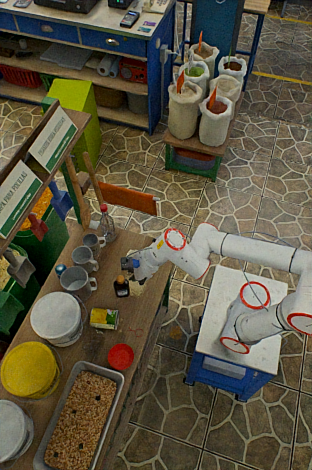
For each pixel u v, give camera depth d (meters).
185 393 2.097
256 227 2.726
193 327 2.307
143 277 1.324
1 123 3.307
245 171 3.028
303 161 3.098
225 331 1.382
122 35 2.556
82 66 3.096
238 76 2.750
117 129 3.283
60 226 2.000
